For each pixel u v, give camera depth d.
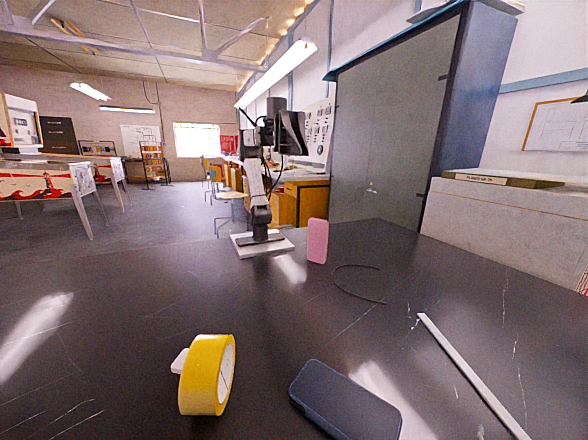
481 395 0.375
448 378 0.404
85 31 3.801
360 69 1.636
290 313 0.554
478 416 0.347
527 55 1.119
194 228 3.401
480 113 1.206
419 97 1.240
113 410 0.344
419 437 0.320
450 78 1.083
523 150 1.162
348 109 1.808
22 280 0.662
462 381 0.399
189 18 3.348
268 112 0.608
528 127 1.137
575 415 0.351
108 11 3.213
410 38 1.256
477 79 1.126
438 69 1.131
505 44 1.129
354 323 0.527
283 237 0.957
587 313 0.578
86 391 0.370
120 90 6.531
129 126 6.831
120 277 0.688
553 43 1.036
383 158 1.524
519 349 0.467
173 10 3.159
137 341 0.466
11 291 0.612
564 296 0.645
